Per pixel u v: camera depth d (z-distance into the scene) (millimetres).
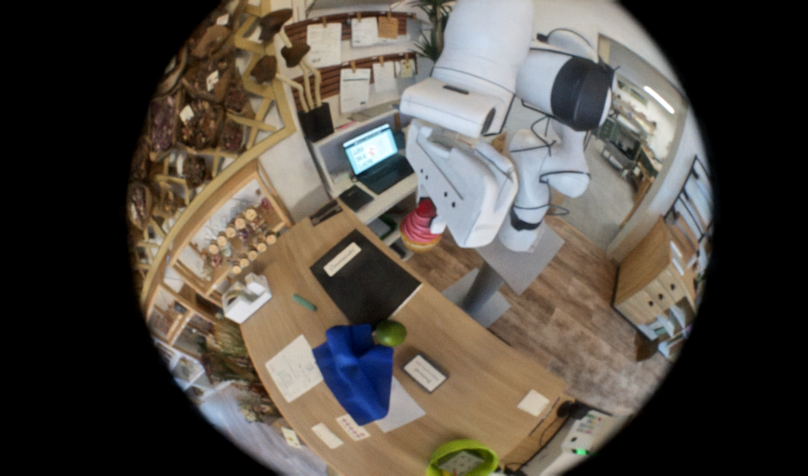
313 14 476
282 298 485
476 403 288
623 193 2094
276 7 277
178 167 293
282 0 261
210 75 168
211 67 157
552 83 127
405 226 281
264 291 468
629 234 1056
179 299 260
